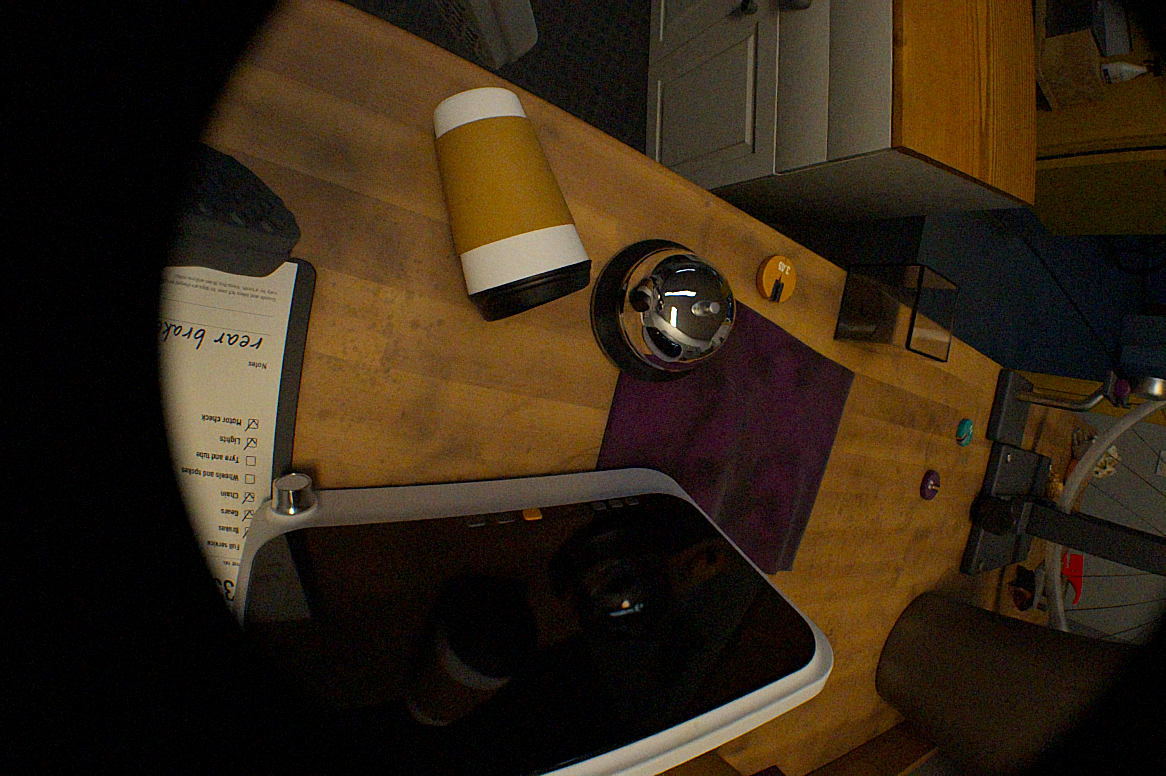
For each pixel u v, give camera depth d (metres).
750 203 1.241
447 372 0.259
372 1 0.872
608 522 0.251
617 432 0.325
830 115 0.797
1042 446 0.918
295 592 0.153
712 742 0.150
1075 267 3.863
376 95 0.222
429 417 0.255
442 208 0.248
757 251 0.387
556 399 0.299
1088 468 0.728
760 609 0.210
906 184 0.946
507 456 0.284
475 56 1.017
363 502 0.223
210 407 0.188
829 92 0.795
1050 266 3.416
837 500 0.492
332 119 0.211
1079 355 4.220
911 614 0.609
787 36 0.864
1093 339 4.532
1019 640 0.507
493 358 0.273
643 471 0.324
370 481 0.239
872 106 0.729
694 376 0.360
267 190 0.083
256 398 0.201
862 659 0.572
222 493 0.193
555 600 0.189
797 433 0.433
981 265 2.635
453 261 0.255
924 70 0.715
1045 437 0.923
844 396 0.474
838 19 0.768
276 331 0.205
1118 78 1.527
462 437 0.267
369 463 0.239
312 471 0.222
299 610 0.147
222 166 0.070
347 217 0.222
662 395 0.344
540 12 1.088
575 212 0.293
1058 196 2.131
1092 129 1.692
